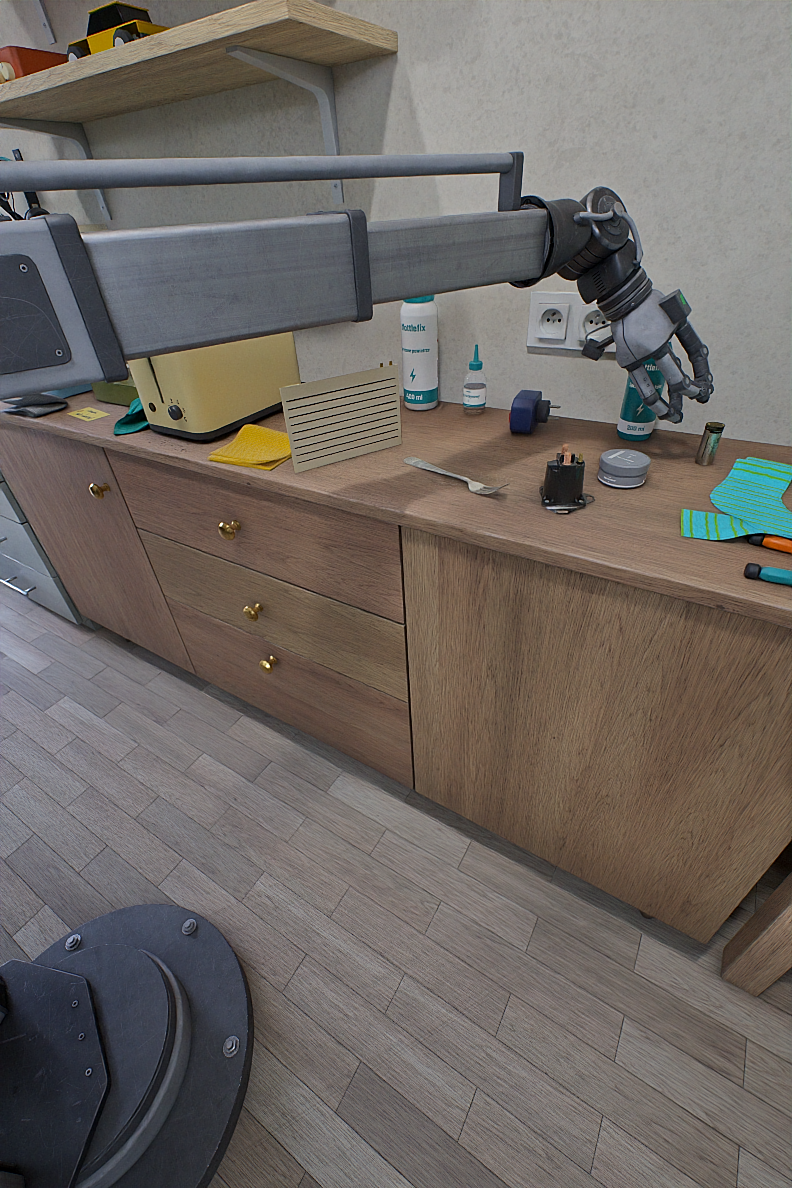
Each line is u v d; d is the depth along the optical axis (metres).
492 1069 0.824
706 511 0.623
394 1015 0.885
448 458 0.793
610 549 0.568
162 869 1.105
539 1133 0.765
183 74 0.810
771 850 0.652
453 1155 0.752
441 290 0.491
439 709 0.871
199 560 1.034
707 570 0.528
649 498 0.656
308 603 0.909
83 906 1.054
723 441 0.788
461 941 0.968
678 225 0.709
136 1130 0.719
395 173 0.440
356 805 1.200
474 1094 0.803
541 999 0.892
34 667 1.636
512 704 0.765
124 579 1.290
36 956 0.986
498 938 0.969
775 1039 0.834
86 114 1.054
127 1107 0.709
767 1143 0.745
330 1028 0.876
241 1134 0.781
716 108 0.632
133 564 1.212
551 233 0.527
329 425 0.768
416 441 0.856
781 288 0.688
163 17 0.926
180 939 0.955
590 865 0.883
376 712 0.987
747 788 0.620
